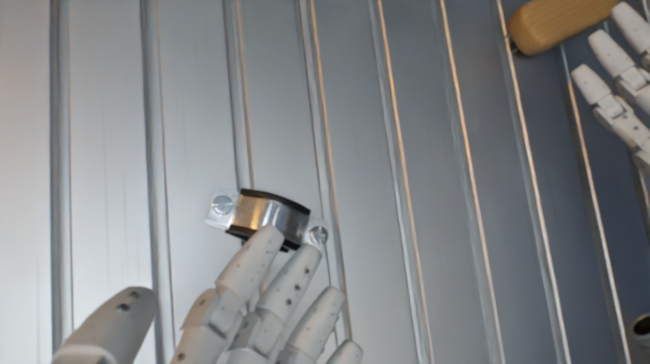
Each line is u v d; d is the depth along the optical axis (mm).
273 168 293
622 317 337
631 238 353
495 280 317
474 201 327
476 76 347
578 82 277
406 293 299
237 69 313
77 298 251
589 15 342
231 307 159
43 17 276
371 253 298
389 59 330
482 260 322
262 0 314
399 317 294
